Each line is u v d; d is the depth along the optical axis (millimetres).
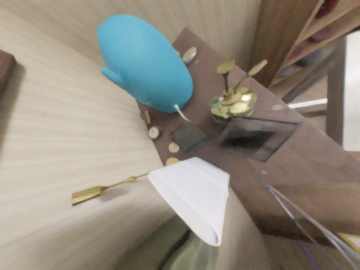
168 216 252
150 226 208
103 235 153
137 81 161
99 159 212
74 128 211
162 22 367
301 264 481
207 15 384
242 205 763
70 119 216
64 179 157
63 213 138
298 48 478
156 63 148
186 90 222
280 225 667
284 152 155
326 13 342
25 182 130
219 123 221
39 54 253
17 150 140
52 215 130
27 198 124
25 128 159
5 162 128
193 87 266
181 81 196
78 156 188
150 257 118
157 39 141
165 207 261
